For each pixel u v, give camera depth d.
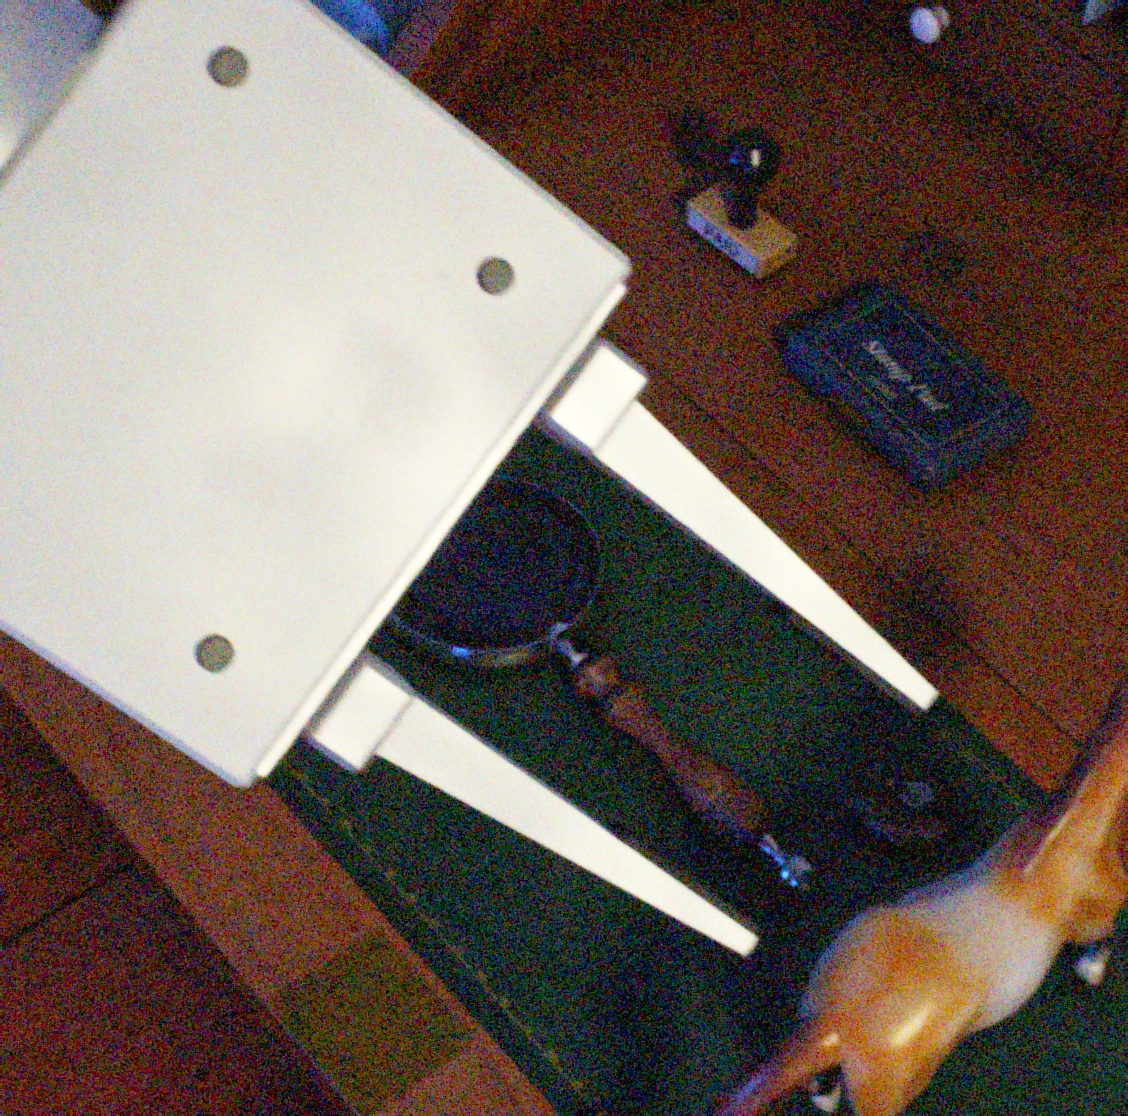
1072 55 1.163
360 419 0.388
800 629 0.432
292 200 0.380
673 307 1.133
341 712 0.405
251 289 0.381
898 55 1.256
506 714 0.982
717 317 1.130
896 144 1.213
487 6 1.174
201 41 0.373
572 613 0.995
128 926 1.775
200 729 0.389
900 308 1.115
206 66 0.374
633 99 1.224
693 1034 0.896
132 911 1.783
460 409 0.392
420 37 1.168
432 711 0.412
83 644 0.382
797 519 1.055
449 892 0.928
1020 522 1.060
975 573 1.041
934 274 1.155
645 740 0.961
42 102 0.360
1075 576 1.043
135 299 0.377
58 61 0.364
